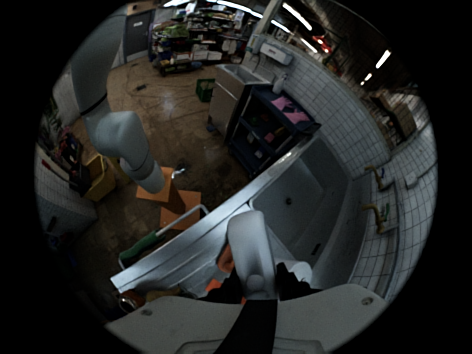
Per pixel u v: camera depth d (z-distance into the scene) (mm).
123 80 1604
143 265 262
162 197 409
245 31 3018
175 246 330
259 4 1186
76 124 863
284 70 819
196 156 1411
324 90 680
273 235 438
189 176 1296
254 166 1240
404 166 256
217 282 305
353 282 202
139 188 390
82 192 515
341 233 510
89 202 689
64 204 263
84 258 403
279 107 777
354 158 746
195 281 299
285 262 267
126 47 1426
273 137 1028
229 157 1532
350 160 787
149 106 1505
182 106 1669
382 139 471
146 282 238
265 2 992
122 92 1465
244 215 99
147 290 223
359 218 460
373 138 528
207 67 2483
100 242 650
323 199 916
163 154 1298
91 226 659
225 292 59
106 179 730
